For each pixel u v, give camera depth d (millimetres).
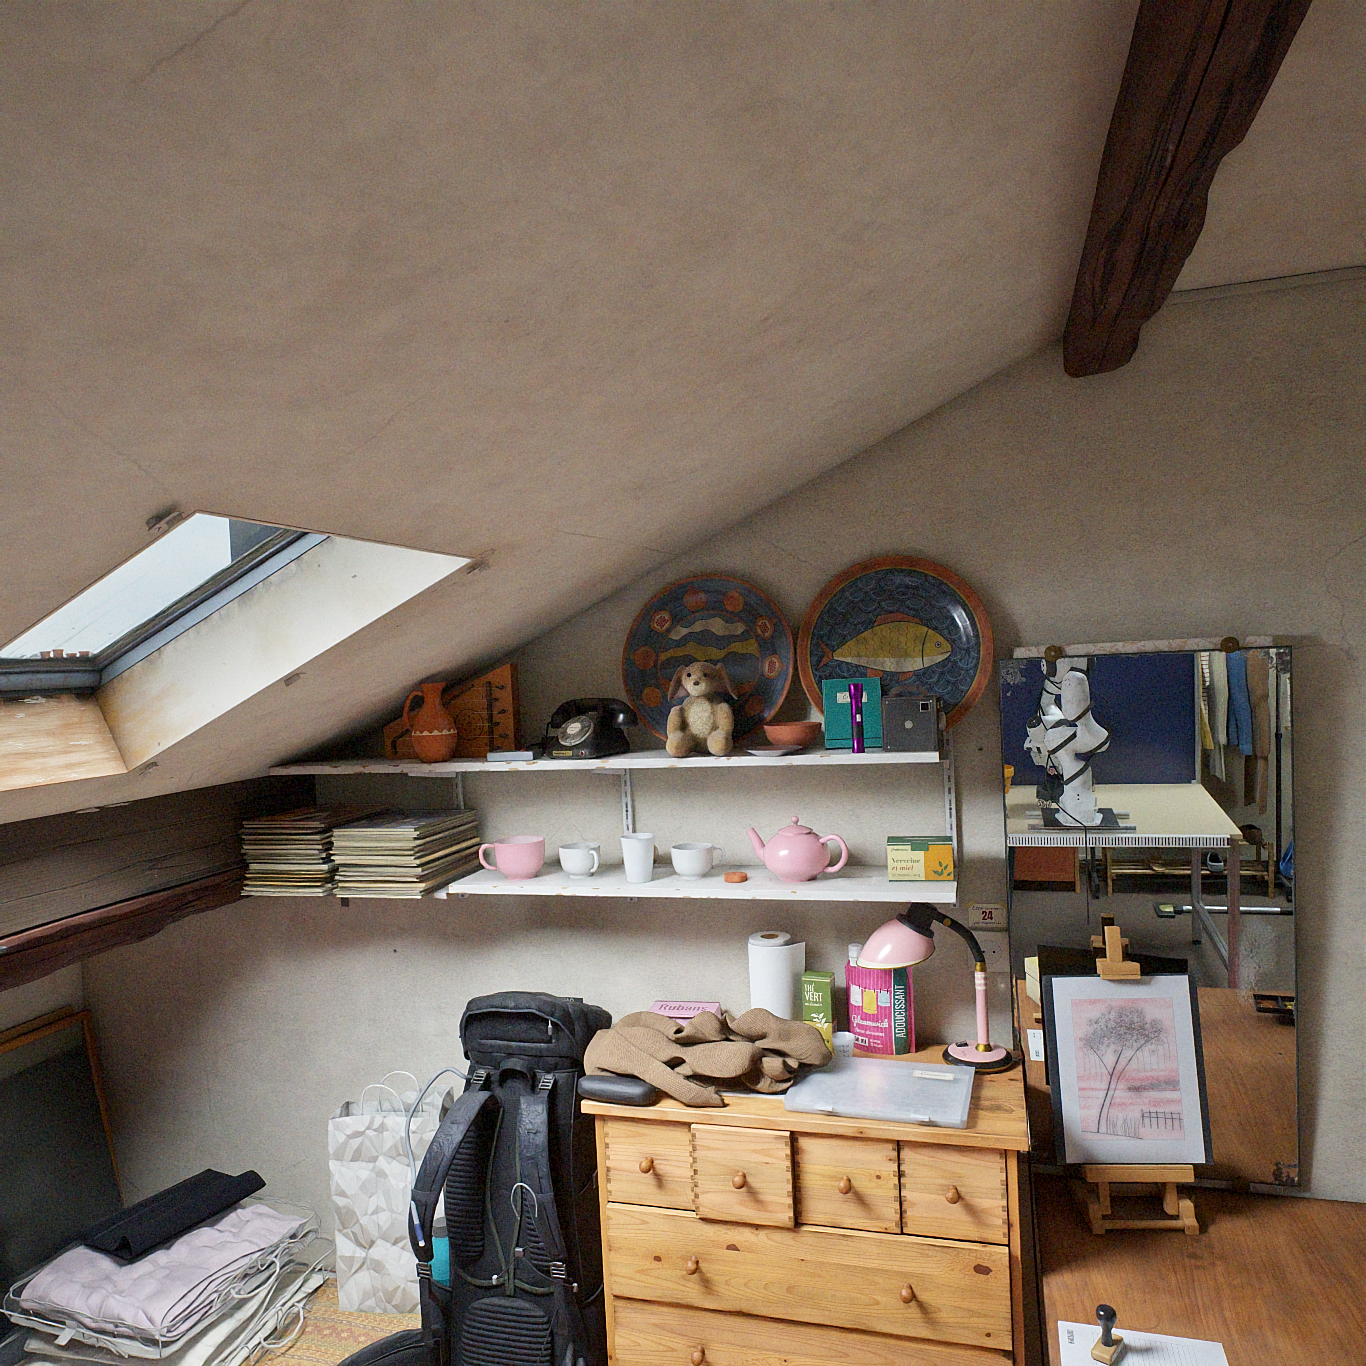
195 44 561
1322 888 1968
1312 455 1940
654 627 2299
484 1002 2174
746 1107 1916
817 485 2211
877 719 2089
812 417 1776
